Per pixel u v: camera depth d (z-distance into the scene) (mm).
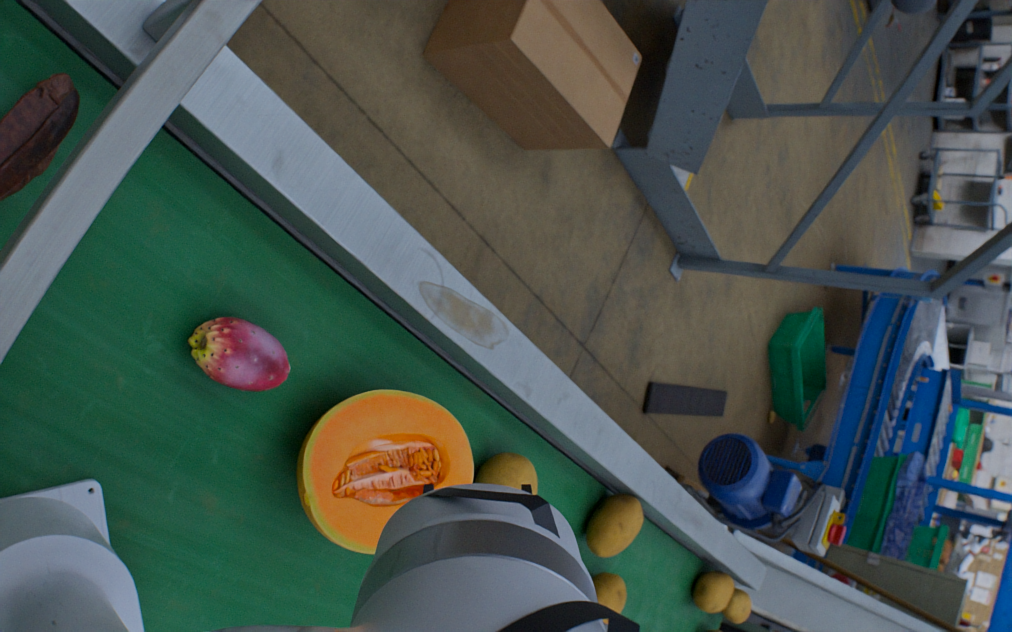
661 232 2636
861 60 4513
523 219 2039
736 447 1318
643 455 961
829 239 4262
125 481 487
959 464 5212
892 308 3729
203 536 540
